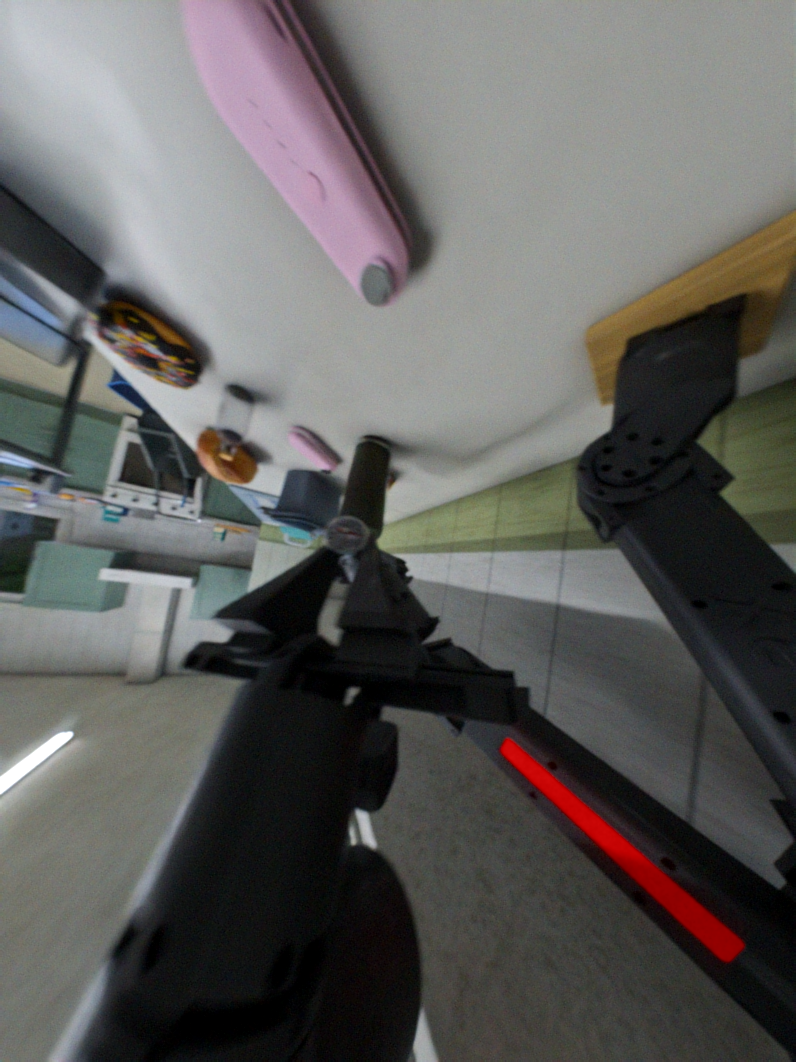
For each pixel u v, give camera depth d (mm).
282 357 258
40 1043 670
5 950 818
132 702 2215
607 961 149
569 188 120
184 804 64
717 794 188
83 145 131
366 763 118
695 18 79
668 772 214
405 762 295
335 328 216
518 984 135
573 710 294
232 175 135
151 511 2308
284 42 88
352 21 90
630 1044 118
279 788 61
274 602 109
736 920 105
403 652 75
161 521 2732
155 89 111
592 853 141
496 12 84
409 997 78
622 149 107
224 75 93
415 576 743
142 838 1231
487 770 303
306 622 131
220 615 104
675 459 143
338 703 79
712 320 142
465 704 77
